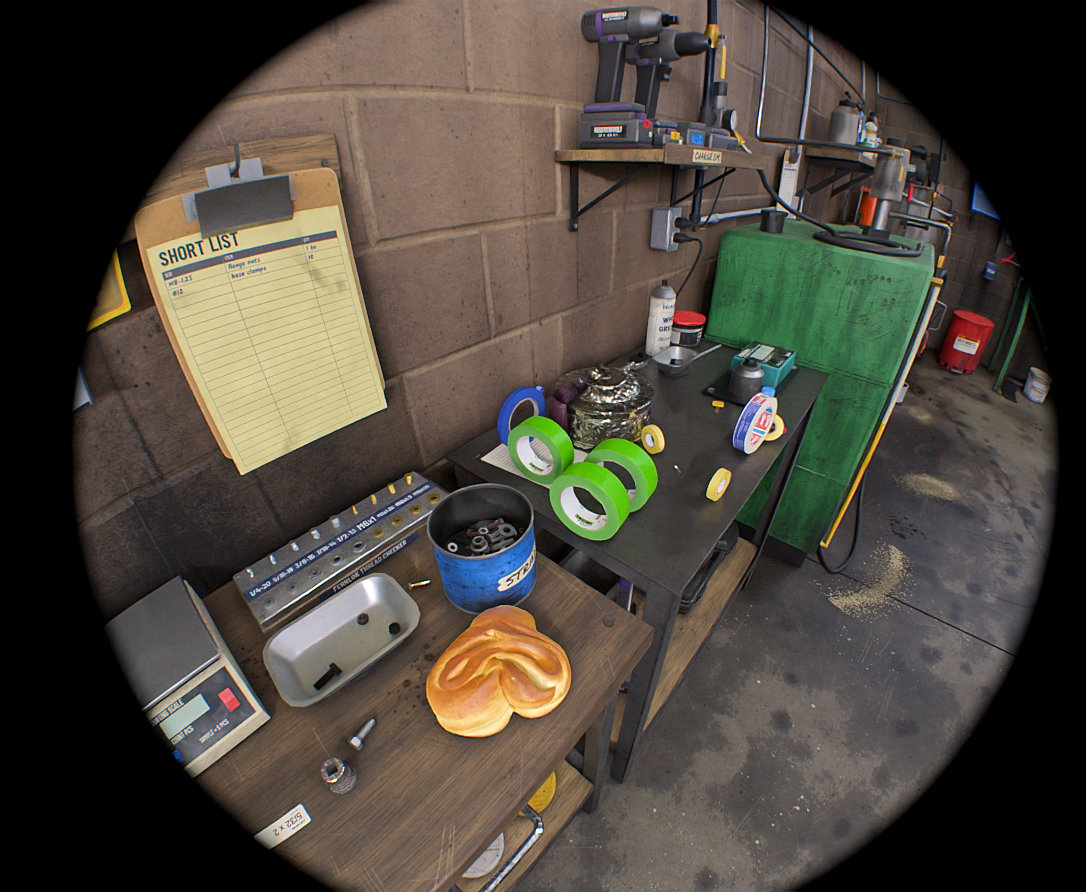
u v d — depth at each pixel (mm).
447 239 673
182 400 467
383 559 604
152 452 457
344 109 478
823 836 935
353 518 637
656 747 1172
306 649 477
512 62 622
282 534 636
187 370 417
